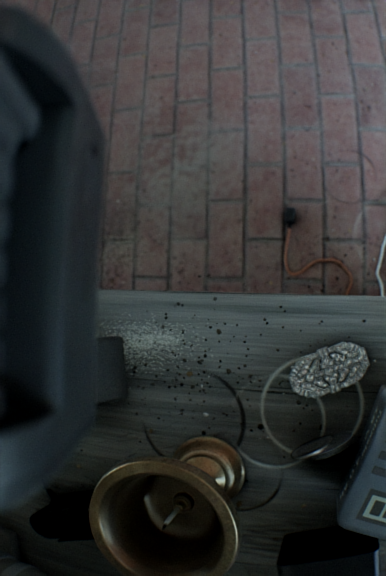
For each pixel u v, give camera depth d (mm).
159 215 1262
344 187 1104
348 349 342
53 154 71
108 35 1341
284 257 1141
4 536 438
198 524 308
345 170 1104
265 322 371
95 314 103
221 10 1217
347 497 278
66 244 73
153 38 1287
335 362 352
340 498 297
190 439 382
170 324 396
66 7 1411
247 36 1191
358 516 267
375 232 1078
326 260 1109
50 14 1431
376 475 266
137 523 304
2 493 52
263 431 368
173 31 1266
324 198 1123
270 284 1161
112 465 411
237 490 366
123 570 268
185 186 1241
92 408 100
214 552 260
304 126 1138
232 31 1205
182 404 391
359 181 1092
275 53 1164
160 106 1271
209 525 303
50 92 66
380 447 267
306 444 348
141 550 284
